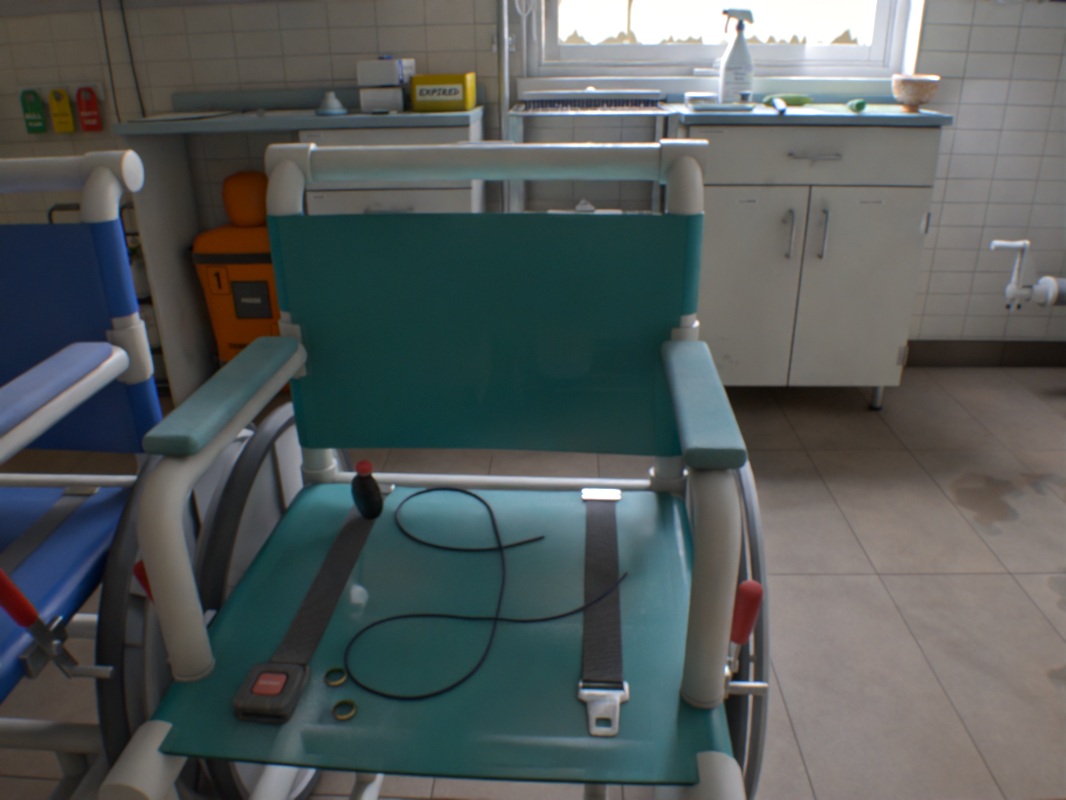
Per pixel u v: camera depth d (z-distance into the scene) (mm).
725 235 2262
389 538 959
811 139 2145
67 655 827
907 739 1304
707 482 659
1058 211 2605
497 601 848
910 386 2684
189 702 710
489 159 947
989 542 1826
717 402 750
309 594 857
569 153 941
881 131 2128
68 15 2473
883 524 1908
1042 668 1443
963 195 2599
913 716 1349
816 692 1410
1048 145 2521
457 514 1009
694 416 722
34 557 922
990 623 1565
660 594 849
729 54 2337
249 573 892
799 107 2337
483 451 2292
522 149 947
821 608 1625
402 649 781
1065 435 2326
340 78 2529
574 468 2192
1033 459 2193
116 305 976
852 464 2187
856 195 2201
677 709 698
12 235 948
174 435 701
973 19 2380
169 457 703
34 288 974
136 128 2208
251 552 1002
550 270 952
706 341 2394
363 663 762
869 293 2313
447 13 2440
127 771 633
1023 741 1288
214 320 2601
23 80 2559
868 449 2267
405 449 2309
